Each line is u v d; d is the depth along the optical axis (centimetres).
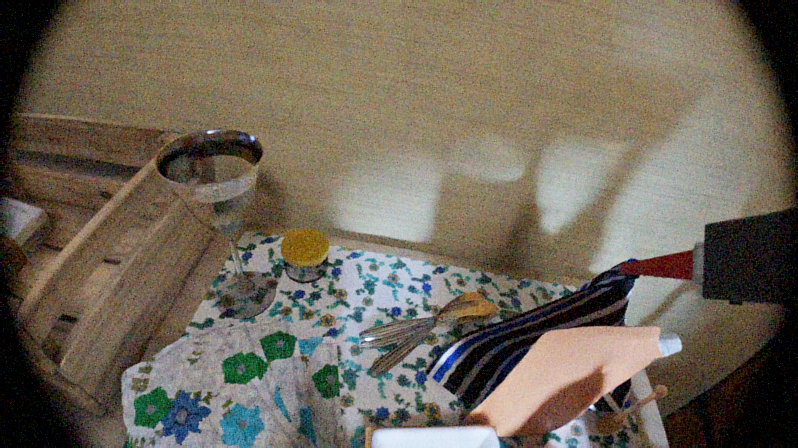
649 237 50.6
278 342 36.9
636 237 50.9
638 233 50.3
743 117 36.7
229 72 41.0
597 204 47.8
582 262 55.5
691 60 33.9
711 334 65.6
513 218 51.1
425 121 42.7
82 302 37.5
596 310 29.9
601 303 29.3
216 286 43.4
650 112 38.4
